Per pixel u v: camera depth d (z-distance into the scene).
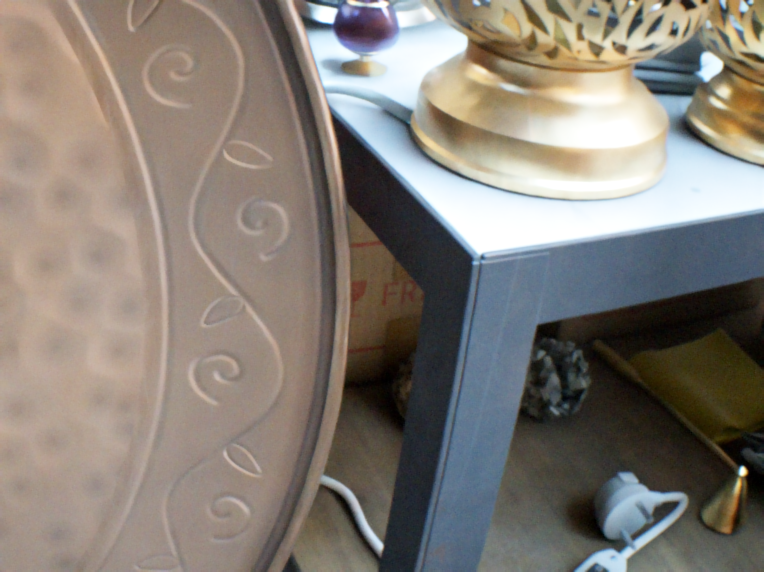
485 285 0.319
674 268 0.333
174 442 0.419
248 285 0.396
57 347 0.408
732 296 0.727
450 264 0.330
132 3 0.368
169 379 0.412
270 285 0.394
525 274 0.320
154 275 0.401
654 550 0.518
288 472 0.411
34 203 0.392
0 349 0.407
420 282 0.355
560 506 0.565
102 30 0.374
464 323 0.324
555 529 0.548
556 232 0.327
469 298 0.320
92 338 0.408
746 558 0.496
